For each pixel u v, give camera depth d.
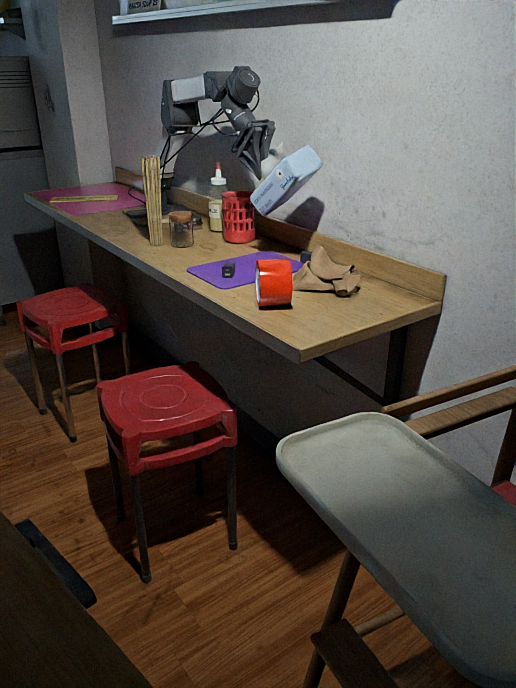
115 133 2.398
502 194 1.081
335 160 1.410
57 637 0.509
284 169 1.286
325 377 1.670
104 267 2.670
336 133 1.384
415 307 1.219
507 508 0.710
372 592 1.504
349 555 0.993
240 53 1.598
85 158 2.441
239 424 2.165
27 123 2.755
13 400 2.352
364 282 1.356
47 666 0.485
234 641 1.378
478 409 0.946
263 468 1.959
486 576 0.630
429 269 1.254
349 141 1.356
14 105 2.696
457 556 0.655
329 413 1.700
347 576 1.011
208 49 1.715
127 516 1.755
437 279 1.233
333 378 1.641
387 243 1.344
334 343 1.093
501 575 0.631
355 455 0.822
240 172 1.747
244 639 1.383
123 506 1.717
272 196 1.355
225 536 1.681
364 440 0.854
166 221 1.851
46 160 2.752
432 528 0.694
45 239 2.953
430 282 1.250
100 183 2.437
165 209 1.900
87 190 2.302
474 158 1.108
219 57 1.681
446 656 0.545
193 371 1.597
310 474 0.785
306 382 1.754
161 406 1.438
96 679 0.475
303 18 1.373
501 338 1.163
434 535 0.684
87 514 1.763
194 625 1.417
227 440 1.456
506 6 0.986
